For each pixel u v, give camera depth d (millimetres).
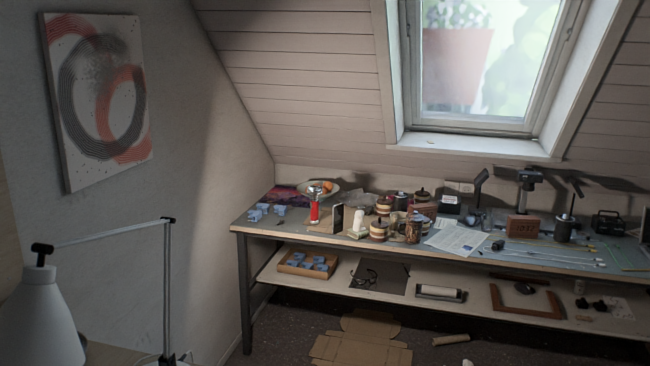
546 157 2319
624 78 1780
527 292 2451
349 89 2184
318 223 2357
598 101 1921
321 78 2154
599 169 2348
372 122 2386
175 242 1956
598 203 2569
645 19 1532
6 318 703
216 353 2434
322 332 2805
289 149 2808
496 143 2566
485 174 2378
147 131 1668
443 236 2239
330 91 2227
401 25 2119
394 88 2162
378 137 2497
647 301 2404
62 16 1256
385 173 2833
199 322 2224
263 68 2177
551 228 2309
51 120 1281
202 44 2012
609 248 2140
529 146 2514
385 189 2868
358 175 2886
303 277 2595
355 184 2909
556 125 2222
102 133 1450
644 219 2110
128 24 1515
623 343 2732
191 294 2126
